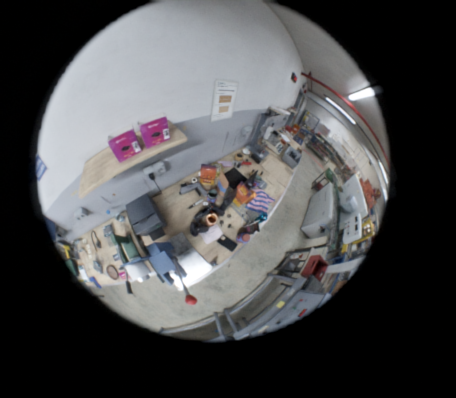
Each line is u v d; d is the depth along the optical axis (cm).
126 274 17.7
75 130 12.7
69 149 12.4
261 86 72.8
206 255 53.6
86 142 20.4
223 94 58.0
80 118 12.7
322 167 285.5
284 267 78.3
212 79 45.5
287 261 84.8
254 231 53.4
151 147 33.0
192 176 97.0
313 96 226.8
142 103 33.0
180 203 78.3
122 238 41.2
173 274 25.9
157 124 29.1
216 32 19.9
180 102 45.8
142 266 21.2
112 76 14.4
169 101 41.5
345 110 96.2
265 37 26.6
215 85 49.4
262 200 84.1
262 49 37.6
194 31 16.4
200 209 77.3
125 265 16.3
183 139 38.0
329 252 65.5
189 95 45.9
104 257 25.7
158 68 25.4
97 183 19.7
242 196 71.1
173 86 36.8
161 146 33.7
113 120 27.4
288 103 152.8
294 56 53.5
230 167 109.5
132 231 53.7
